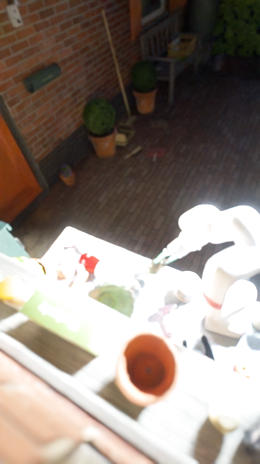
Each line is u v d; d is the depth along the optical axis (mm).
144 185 2684
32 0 1880
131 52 3367
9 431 185
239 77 4239
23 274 727
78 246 1179
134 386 474
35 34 1997
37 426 225
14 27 1824
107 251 1143
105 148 2931
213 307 610
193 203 2438
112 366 549
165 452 351
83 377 541
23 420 219
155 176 2761
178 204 2449
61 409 335
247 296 671
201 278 1918
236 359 815
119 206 2513
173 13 4134
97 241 1187
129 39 3225
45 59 2163
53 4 2051
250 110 3487
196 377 521
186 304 948
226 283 525
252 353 821
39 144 2426
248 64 4572
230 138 3092
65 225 2414
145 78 3269
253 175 2613
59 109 2514
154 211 2422
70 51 2387
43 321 505
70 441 248
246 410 478
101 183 2777
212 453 445
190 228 763
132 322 607
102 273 1072
